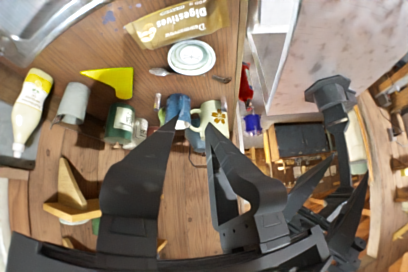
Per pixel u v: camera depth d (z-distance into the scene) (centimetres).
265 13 62.1
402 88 52.6
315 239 5.7
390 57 20.8
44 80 18.5
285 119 304.9
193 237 72.7
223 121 45.5
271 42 108.0
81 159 40.2
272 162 352.2
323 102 42.7
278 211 6.1
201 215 75.9
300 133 311.1
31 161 19.9
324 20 18.9
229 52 26.4
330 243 8.1
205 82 36.4
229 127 74.3
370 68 28.6
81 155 40.4
